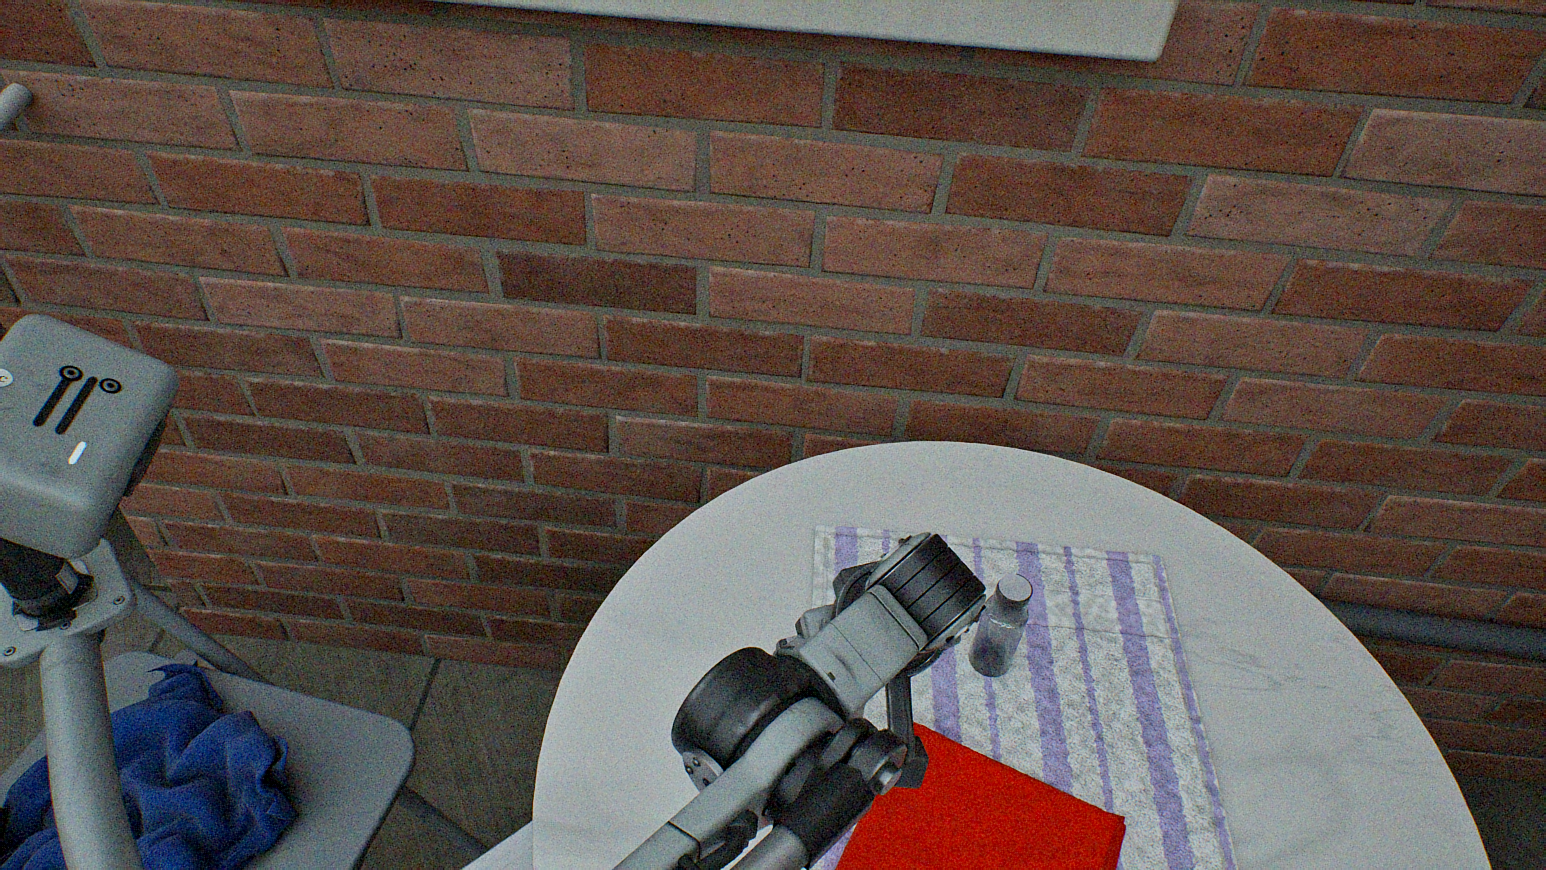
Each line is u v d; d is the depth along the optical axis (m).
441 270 1.062
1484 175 0.869
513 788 1.480
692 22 0.794
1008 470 0.980
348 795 0.997
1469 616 1.289
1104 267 0.974
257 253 1.069
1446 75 0.814
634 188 0.969
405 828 1.432
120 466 0.422
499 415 1.207
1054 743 0.772
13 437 0.401
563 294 1.068
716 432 1.190
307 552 1.451
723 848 0.342
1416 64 0.810
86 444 0.417
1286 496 1.167
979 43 0.781
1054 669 0.819
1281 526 1.208
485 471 1.285
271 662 1.611
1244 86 0.839
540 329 1.104
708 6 0.781
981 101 0.870
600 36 0.866
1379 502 1.163
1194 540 0.927
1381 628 1.237
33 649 0.496
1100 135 0.879
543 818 0.720
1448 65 0.808
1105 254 0.964
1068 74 0.847
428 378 1.175
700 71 0.876
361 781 1.008
